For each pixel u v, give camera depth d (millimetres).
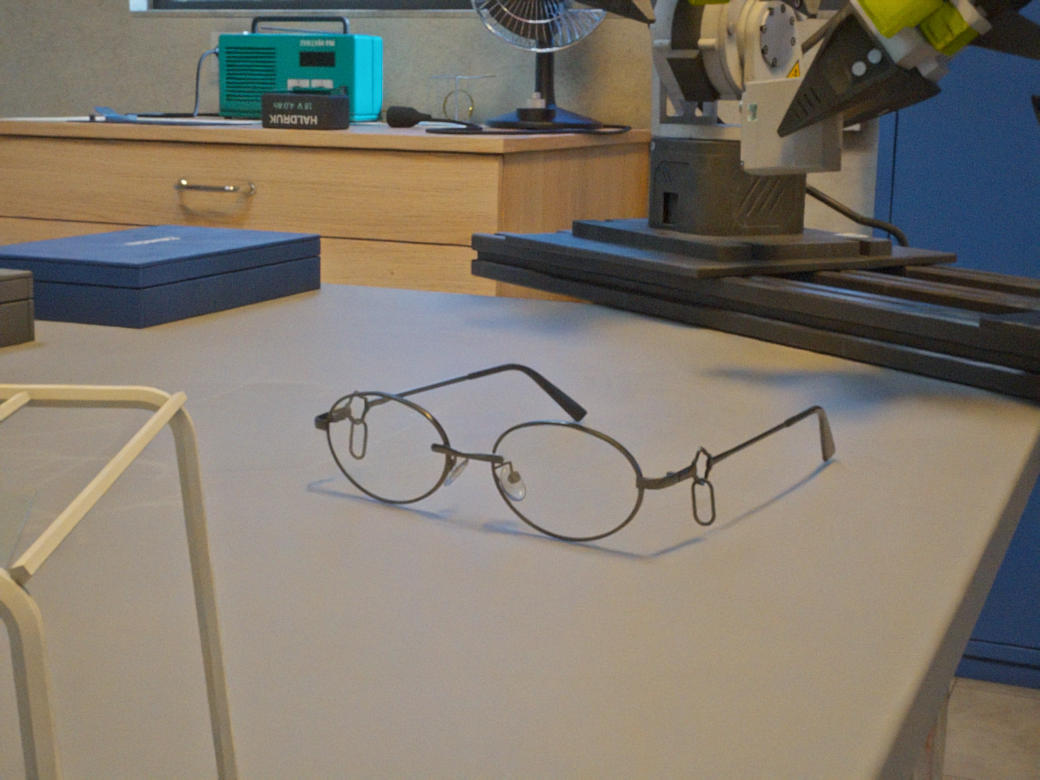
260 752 318
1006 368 712
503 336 852
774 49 948
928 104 2270
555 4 2765
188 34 3279
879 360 778
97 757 314
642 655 376
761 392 708
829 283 907
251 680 356
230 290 930
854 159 2788
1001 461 584
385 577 432
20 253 878
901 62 643
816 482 547
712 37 935
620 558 454
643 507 510
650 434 617
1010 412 675
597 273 981
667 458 578
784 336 837
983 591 484
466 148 2292
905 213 2308
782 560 455
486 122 2761
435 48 3067
